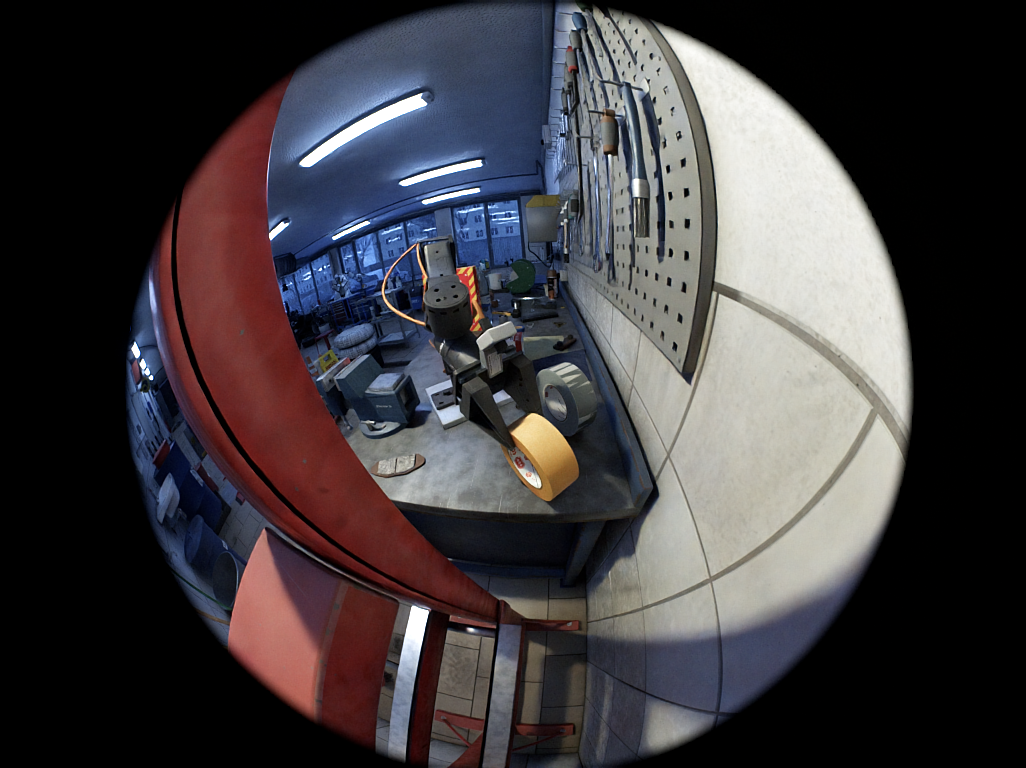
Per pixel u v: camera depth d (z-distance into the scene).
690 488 0.241
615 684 0.226
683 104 0.071
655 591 0.263
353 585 0.070
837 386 0.052
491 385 0.351
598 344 0.794
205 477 0.854
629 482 0.384
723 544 0.151
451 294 0.289
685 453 0.265
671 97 0.076
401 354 3.338
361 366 0.538
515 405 0.623
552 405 0.534
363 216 3.269
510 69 0.498
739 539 0.130
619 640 0.326
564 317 1.206
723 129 0.063
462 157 2.020
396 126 0.952
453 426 0.572
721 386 0.193
